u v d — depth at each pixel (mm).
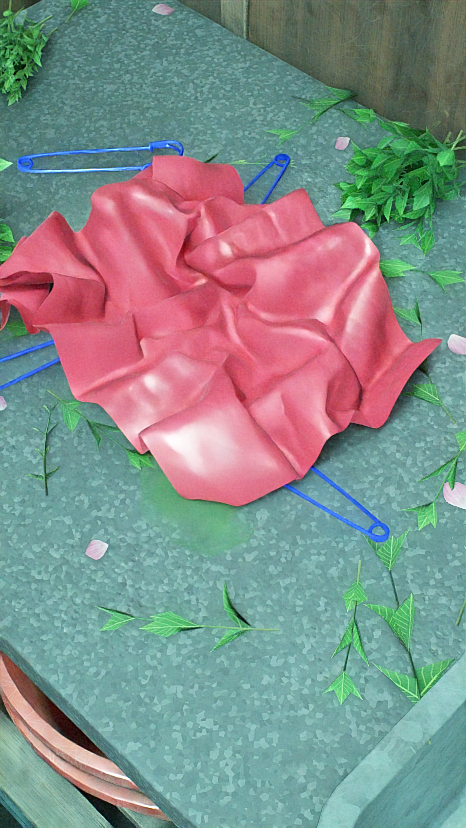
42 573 715
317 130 975
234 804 627
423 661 678
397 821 692
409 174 904
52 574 714
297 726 654
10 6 1002
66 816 1195
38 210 916
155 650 683
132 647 684
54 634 689
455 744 698
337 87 1013
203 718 657
